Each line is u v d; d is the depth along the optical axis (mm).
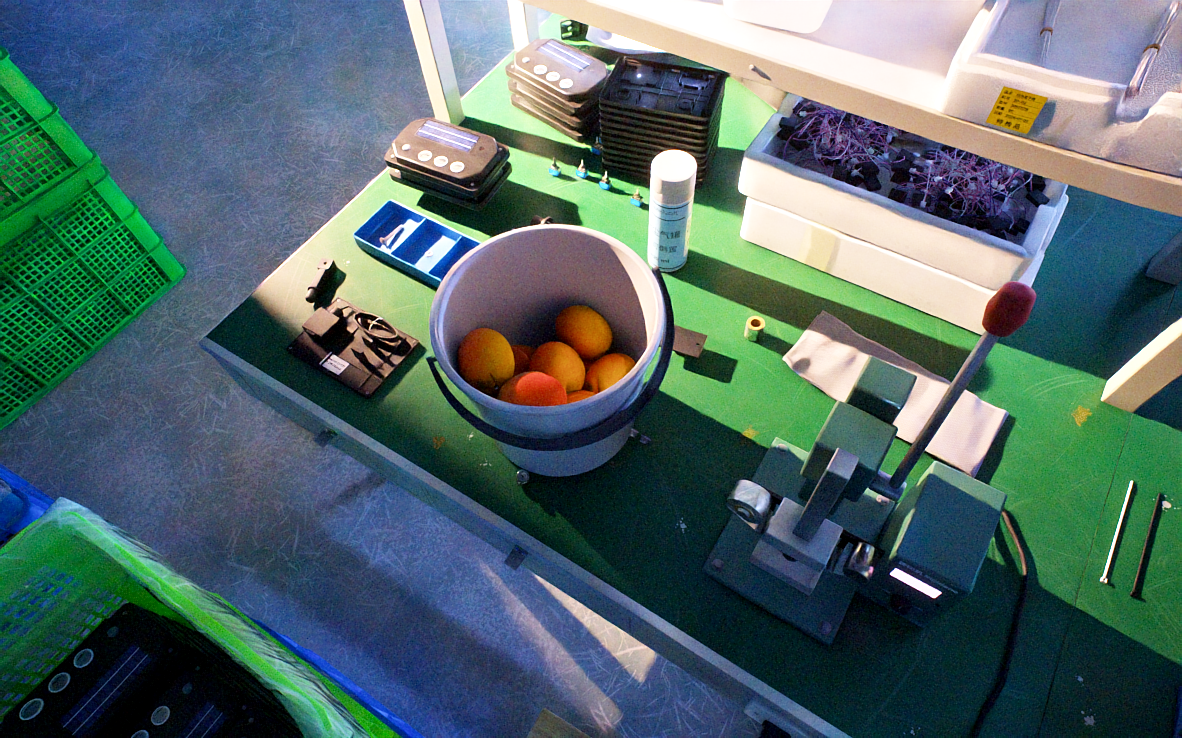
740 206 1268
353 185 2418
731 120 1385
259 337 1165
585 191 1306
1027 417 1029
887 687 854
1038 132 803
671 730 1517
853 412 742
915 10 950
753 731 1510
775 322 1135
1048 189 1032
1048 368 1069
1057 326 1106
